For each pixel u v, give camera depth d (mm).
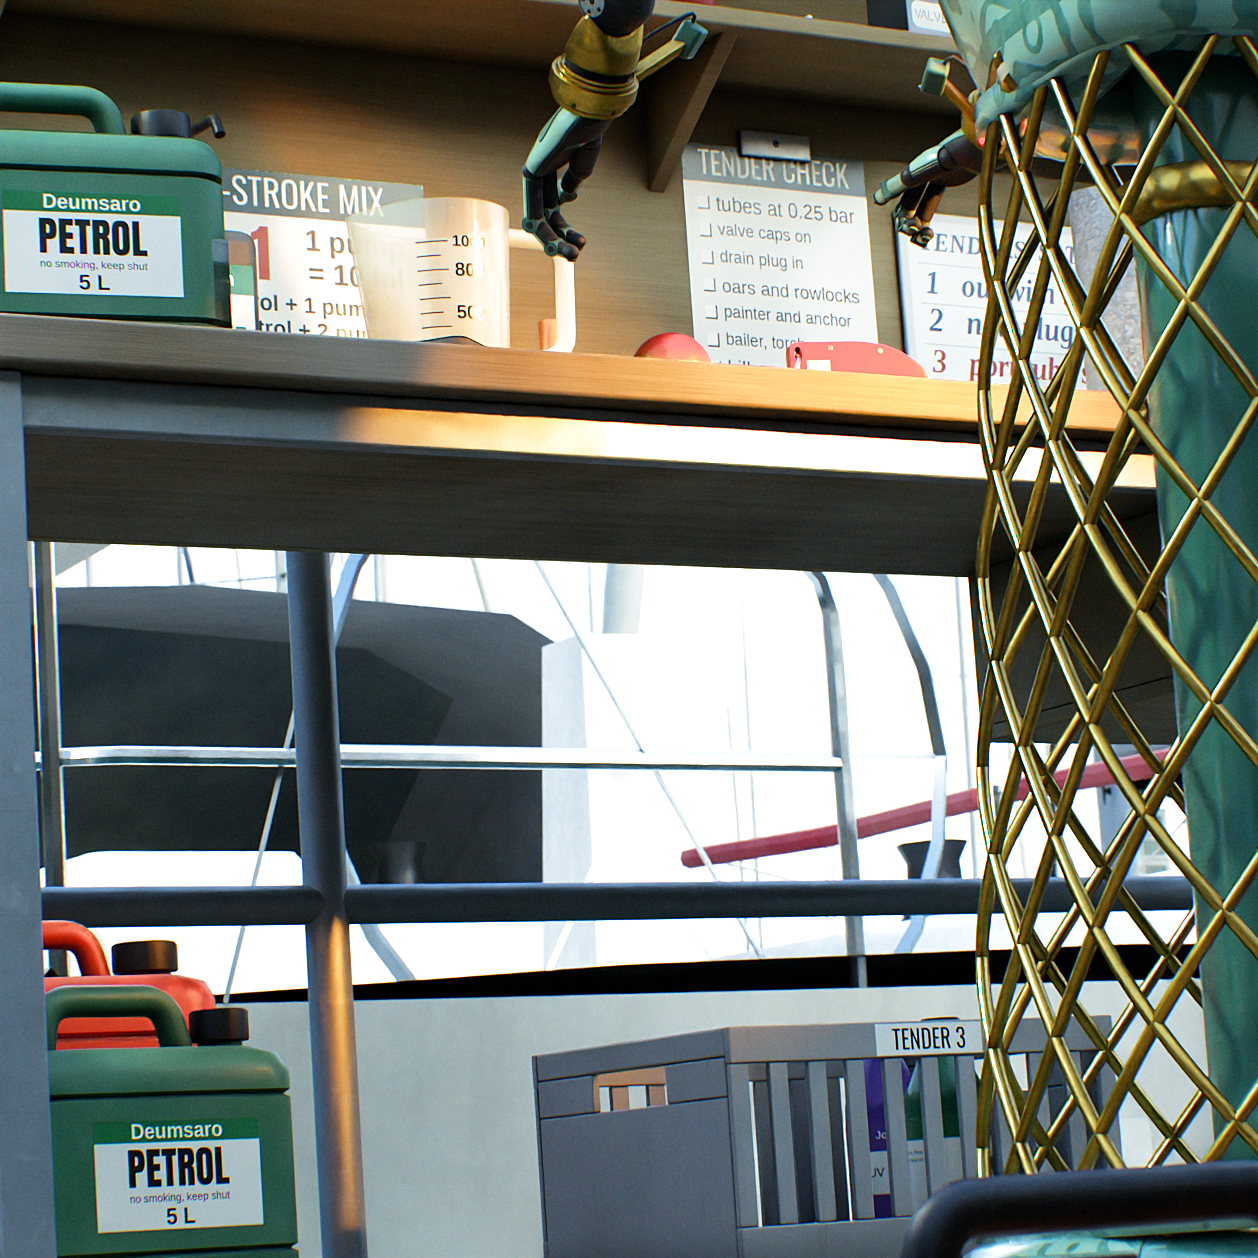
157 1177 2621
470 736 9008
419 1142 4467
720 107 3517
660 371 2743
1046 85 2295
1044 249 2276
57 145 2716
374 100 3329
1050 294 3663
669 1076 2927
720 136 3510
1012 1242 2208
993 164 2377
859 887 3582
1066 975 5621
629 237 3438
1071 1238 2160
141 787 8881
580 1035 4577
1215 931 2115
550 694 6331
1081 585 3386
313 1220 4399
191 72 3242
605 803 6200
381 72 3338
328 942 3289
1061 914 6625
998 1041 2292
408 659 8815
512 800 8980
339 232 3286
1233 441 2162
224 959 5020
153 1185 2618
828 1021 4768
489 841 9083
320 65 3308
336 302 3271
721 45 3355
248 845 9156
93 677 8595
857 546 3375
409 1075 4455
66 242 2704
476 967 8448
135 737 8767
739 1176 2842
